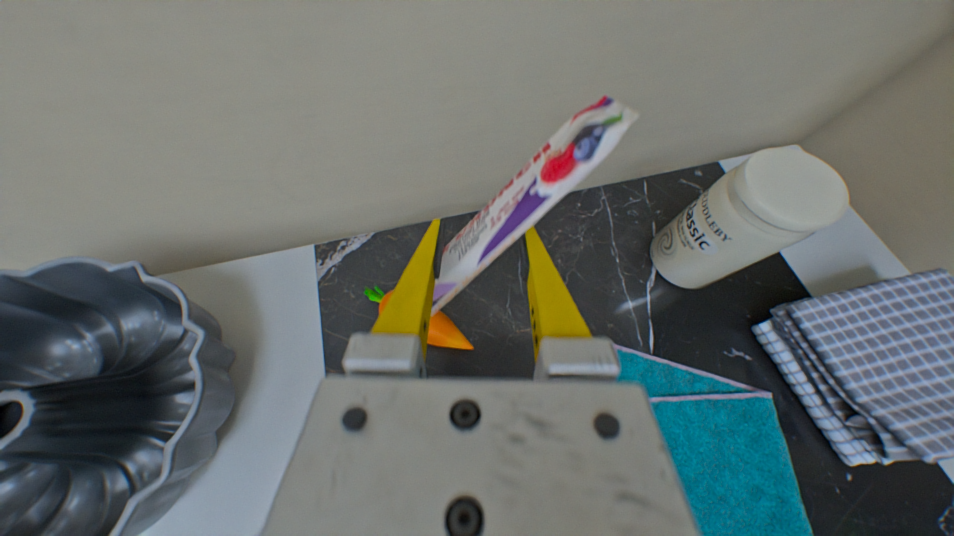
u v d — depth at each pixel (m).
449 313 0.406
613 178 0.547
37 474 0.334
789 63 0.409
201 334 0.295
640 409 0.086
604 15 0.291
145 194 0.343
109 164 0.305
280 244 0.480
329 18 0.241
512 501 0.072
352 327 0.396
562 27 0.291
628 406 0.087
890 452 0.318
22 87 0.241
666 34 0.325
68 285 0.338
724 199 0.317
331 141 0.338
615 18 0.296
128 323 0.382
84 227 0.365
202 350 0.295
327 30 0.248
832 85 0.472
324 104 0.300
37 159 0.288
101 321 0.381
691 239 0.363
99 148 0.290
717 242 0.337
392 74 0.290
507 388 0.091
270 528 0.070
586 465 0.077
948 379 0.330
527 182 0.136
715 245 0.341
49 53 0.227
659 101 0.407
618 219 0.464
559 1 0.271
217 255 0.466
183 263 0.464
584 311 0.412
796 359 0.375
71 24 0.217
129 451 0.331
